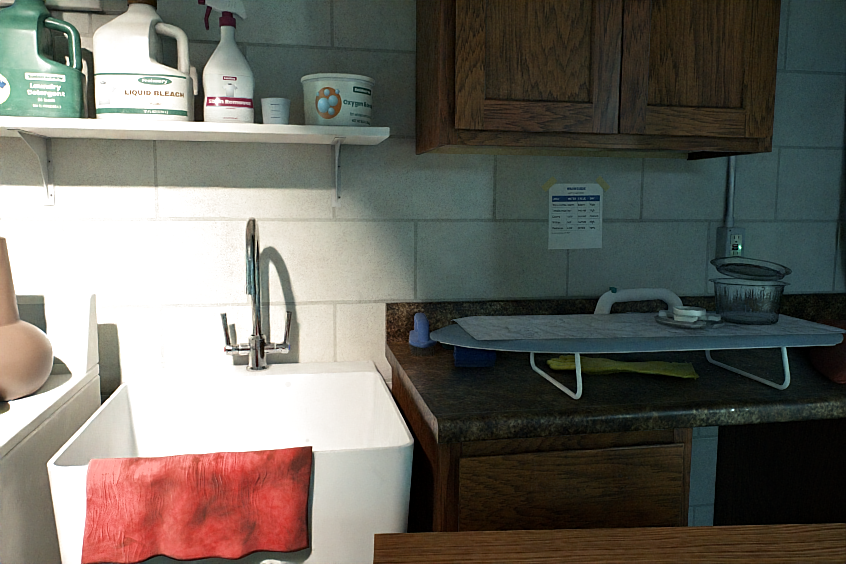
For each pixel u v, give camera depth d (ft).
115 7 4.910
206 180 5.161
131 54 4.458
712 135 4.769
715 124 4.764
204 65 5.069
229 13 4.636
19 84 4.346
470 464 3.615
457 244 5.597
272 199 5.271
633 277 5.937
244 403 4.998
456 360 4.650
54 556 3.831
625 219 5.871
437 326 5.565
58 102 4.426
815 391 4.153
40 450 3.647
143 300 5.169
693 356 5.097
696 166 5.937
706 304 6.022
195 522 3.346
